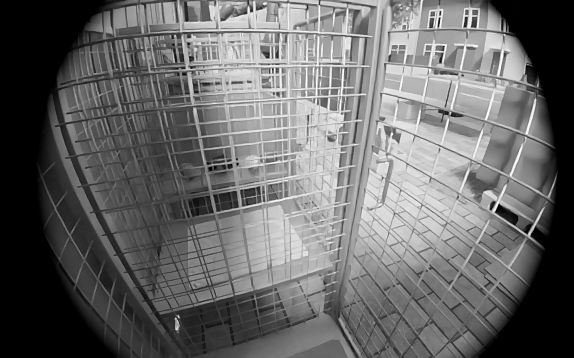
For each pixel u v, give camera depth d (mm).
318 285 964
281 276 667
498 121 233
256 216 908
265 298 908
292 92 793
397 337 755
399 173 1897
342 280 679
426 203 1507
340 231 637
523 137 204
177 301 557
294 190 982
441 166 2028
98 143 480
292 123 860
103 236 364
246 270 678
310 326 751
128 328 425
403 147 2439
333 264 700
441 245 1157
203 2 3506
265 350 676
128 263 441
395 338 752
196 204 1487
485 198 1396
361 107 441
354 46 425
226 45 674
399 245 1171
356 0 332
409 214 1405
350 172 548
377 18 353
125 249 434
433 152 2325
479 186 1706
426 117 3721
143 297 495
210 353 657
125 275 413
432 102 5096
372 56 385
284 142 994
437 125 3296
